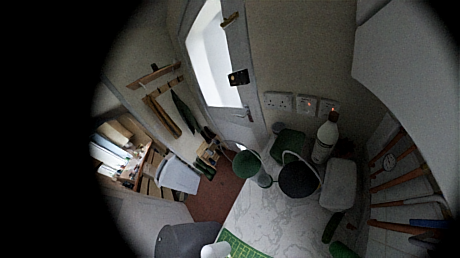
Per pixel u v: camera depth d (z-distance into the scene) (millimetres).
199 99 738
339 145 383
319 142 320
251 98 487
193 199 695
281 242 149
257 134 739
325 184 258
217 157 1360
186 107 672
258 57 293
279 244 142
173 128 538
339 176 271
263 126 604
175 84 448
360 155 393
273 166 422
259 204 284
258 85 407
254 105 499
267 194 321
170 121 481
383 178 159
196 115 963
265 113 531
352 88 251
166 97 384
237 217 221
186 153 810
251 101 503
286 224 214
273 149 346
